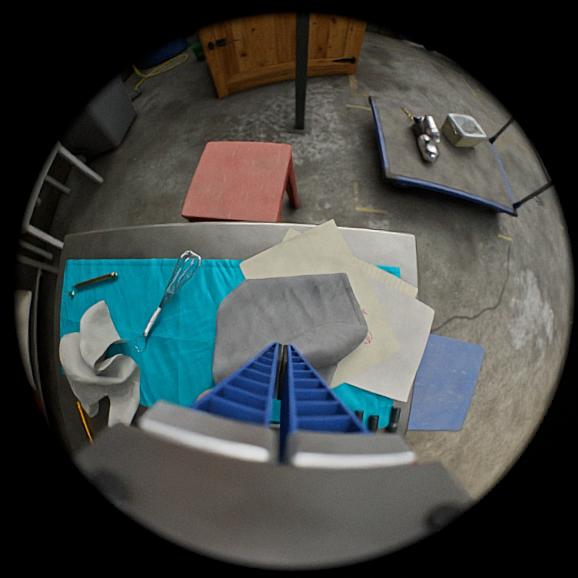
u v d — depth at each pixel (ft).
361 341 1.044
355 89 4.167
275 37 2.798
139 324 1.147
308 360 0.603
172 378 1.112
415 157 3.227
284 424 0.249
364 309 1.156
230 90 4.013
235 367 0.853
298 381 0.303
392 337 1.138
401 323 1.149
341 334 0.847
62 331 1.132
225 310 1.107
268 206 2.213
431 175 3.188
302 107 3.361
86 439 1.036
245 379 0.275
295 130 3.943
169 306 1.160
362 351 1.129
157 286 1.172
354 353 1.128
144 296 1.165
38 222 3.258
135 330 1.141
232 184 2.245
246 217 2.199
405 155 3.226
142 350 1.130
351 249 1.200
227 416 0.211
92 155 3.881
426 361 2.039
